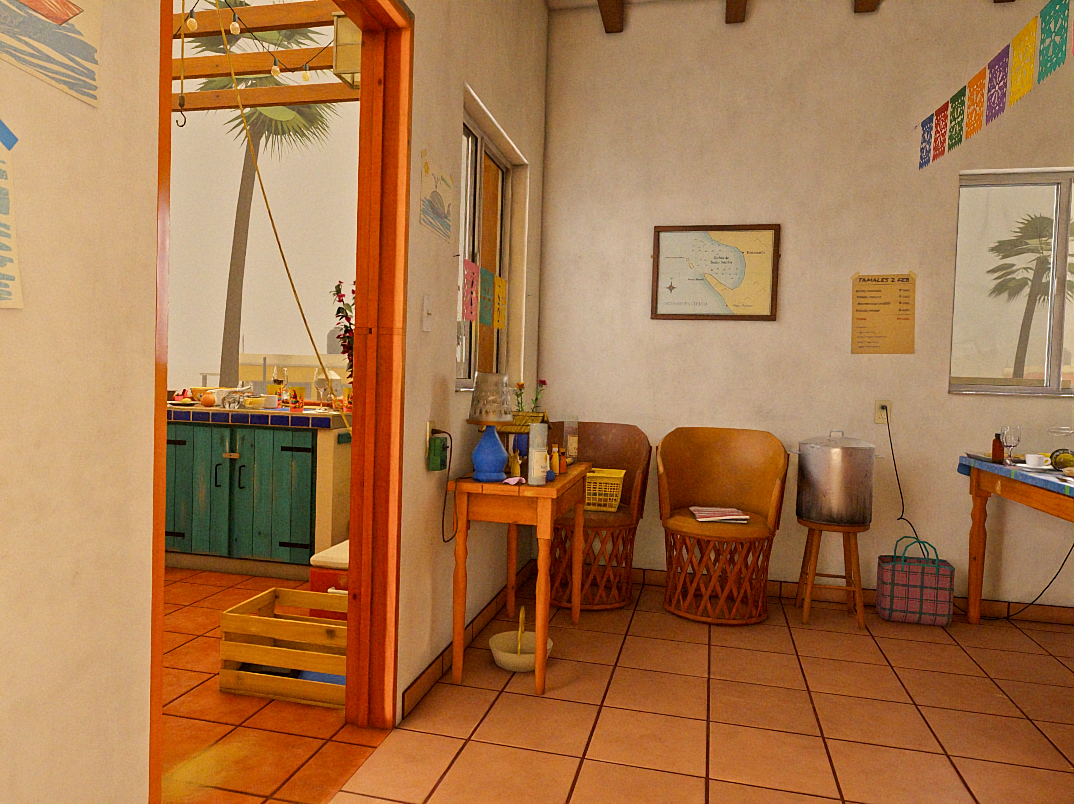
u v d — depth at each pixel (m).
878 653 2.867
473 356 3.043
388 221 2.081
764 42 3.537
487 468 2.424
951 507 3.402
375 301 2.083
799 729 2.208
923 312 3.408
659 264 3.669
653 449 3.709
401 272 2.075
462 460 2.663
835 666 2.718
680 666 2.670
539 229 3.759
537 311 3.788
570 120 3.762
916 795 1.868
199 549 3.712
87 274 1.007
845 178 3.470
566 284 3.789
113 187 1.045
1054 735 2.223
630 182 3.701
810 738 2.153
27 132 0.909
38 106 0.923
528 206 3.505
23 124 0.904
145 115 1.099
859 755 2.063
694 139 3.624
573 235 3.774
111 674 1.077
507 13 3.015
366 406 2.098
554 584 3.322
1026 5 3.280
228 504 3.668
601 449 3.686
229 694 2.320
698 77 3.612
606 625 3.093
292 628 2.274
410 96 2.070
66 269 0.973
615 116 3.709
